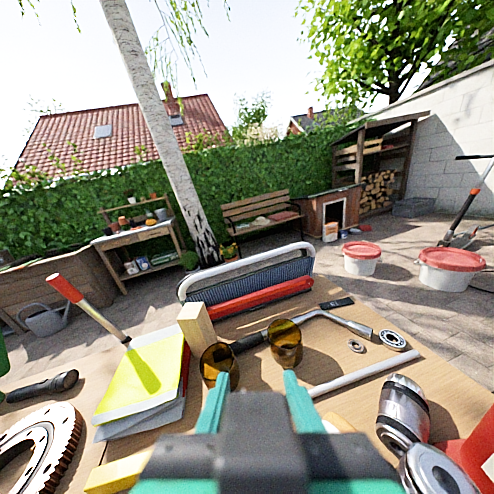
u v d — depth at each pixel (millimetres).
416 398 248
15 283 1730
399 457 222
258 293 526
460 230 2002
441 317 1103
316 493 59
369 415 276
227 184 2678
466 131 2132
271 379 353
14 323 1845
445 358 899
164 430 313
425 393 286
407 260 1700
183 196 2036
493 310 1076
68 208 2319
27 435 327
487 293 1192
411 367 323
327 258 2039
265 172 2841
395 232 2285
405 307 1223
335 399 303
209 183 2648
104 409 315
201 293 523
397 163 2937
